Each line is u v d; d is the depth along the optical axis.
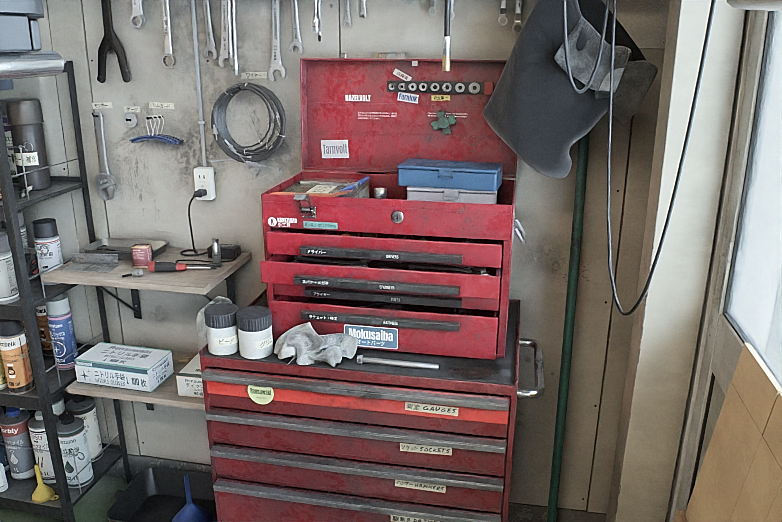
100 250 1.761
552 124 1.327
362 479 1.442
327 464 1.427
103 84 1.773
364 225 1.384
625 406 1.386
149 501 2.071
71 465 1.920
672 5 1.148
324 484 1.465
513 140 1.391
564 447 1.847
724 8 1.075
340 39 1.631
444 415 1.355
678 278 1.227
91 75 1.771
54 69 0.389
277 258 1.452
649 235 1.253
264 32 1.650
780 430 0.841
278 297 1.478
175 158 1.800
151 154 1.809
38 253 1.793
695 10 1.085
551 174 1.390
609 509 1.486
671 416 1.313
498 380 1.326
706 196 1.173
